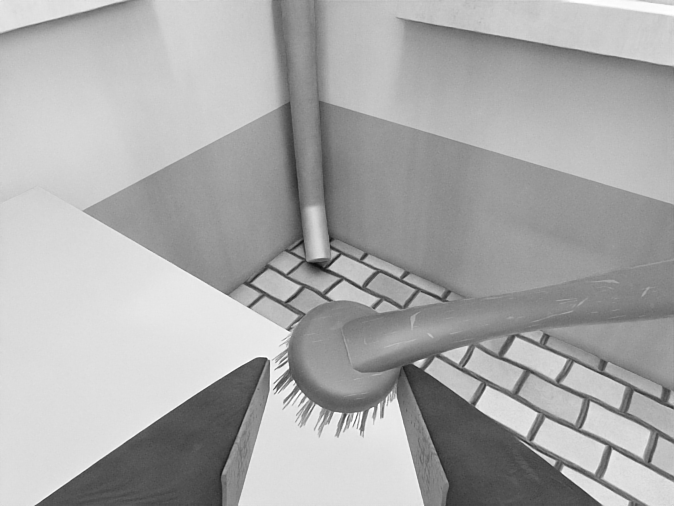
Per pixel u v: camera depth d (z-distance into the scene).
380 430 0.516
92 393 0.557
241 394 0.157
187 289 0.682
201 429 0.133
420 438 0.144
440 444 0.132
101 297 0.674
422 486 0.139
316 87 1.436
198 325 0.632
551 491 0.112
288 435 0.514
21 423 0.530
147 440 0.125
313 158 1.569
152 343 0.611
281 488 0.472
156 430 0.131
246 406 0.150
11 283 0.699
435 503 0.122
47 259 0.737
